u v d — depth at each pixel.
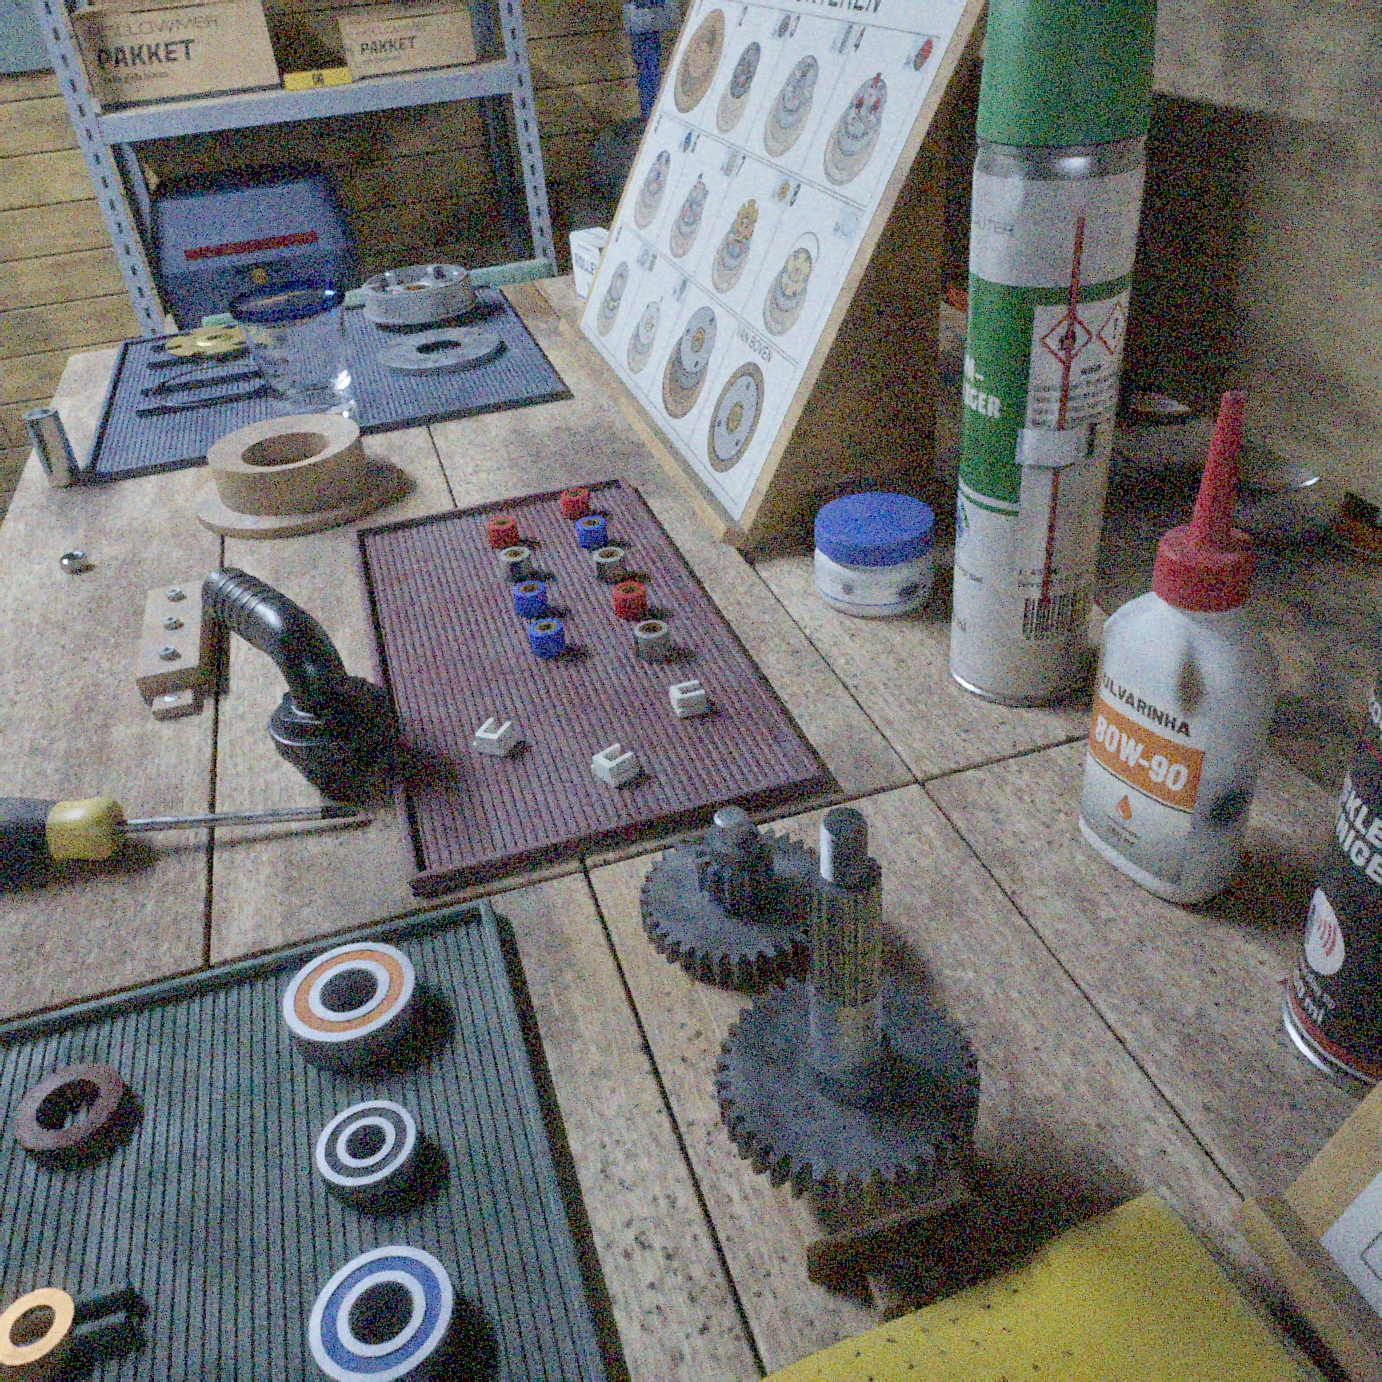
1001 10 0.427
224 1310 0.349
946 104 0.605
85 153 2.091
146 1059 0.428
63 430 0.872
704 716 0.575
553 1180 0.369
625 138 2.272
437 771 0.555
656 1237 0.360
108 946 0.481
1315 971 0.380
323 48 2.460
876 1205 0.344
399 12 2.253
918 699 0.578
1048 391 0.482
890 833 0.500
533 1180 0.375
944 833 0.498
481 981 0.447
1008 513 0.516
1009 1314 0.306
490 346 1.045
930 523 0.630
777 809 0.519
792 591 0.673
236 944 0.476
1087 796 0.470
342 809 0.530
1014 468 0.504
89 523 0.825
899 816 0.509
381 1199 0.373
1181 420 0.894
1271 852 0.474
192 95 2.165
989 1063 0.402
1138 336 0.743
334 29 2.449
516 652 0.638
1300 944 0.395
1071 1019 0.414
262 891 0.501
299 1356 0.335
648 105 2.592
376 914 0.484
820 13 0.742
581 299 1.180
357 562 0.727
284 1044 0.428
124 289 2.580
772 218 0.747
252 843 0.527
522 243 2.754
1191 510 0.781
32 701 0.639
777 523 0.725
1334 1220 0.323
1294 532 0.747
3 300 2.524
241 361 1.090
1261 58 0.600
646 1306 0.343
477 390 0.978
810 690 0.591
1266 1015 0.409
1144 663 0.415
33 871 0.523
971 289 0.488
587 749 0.560
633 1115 0.396
